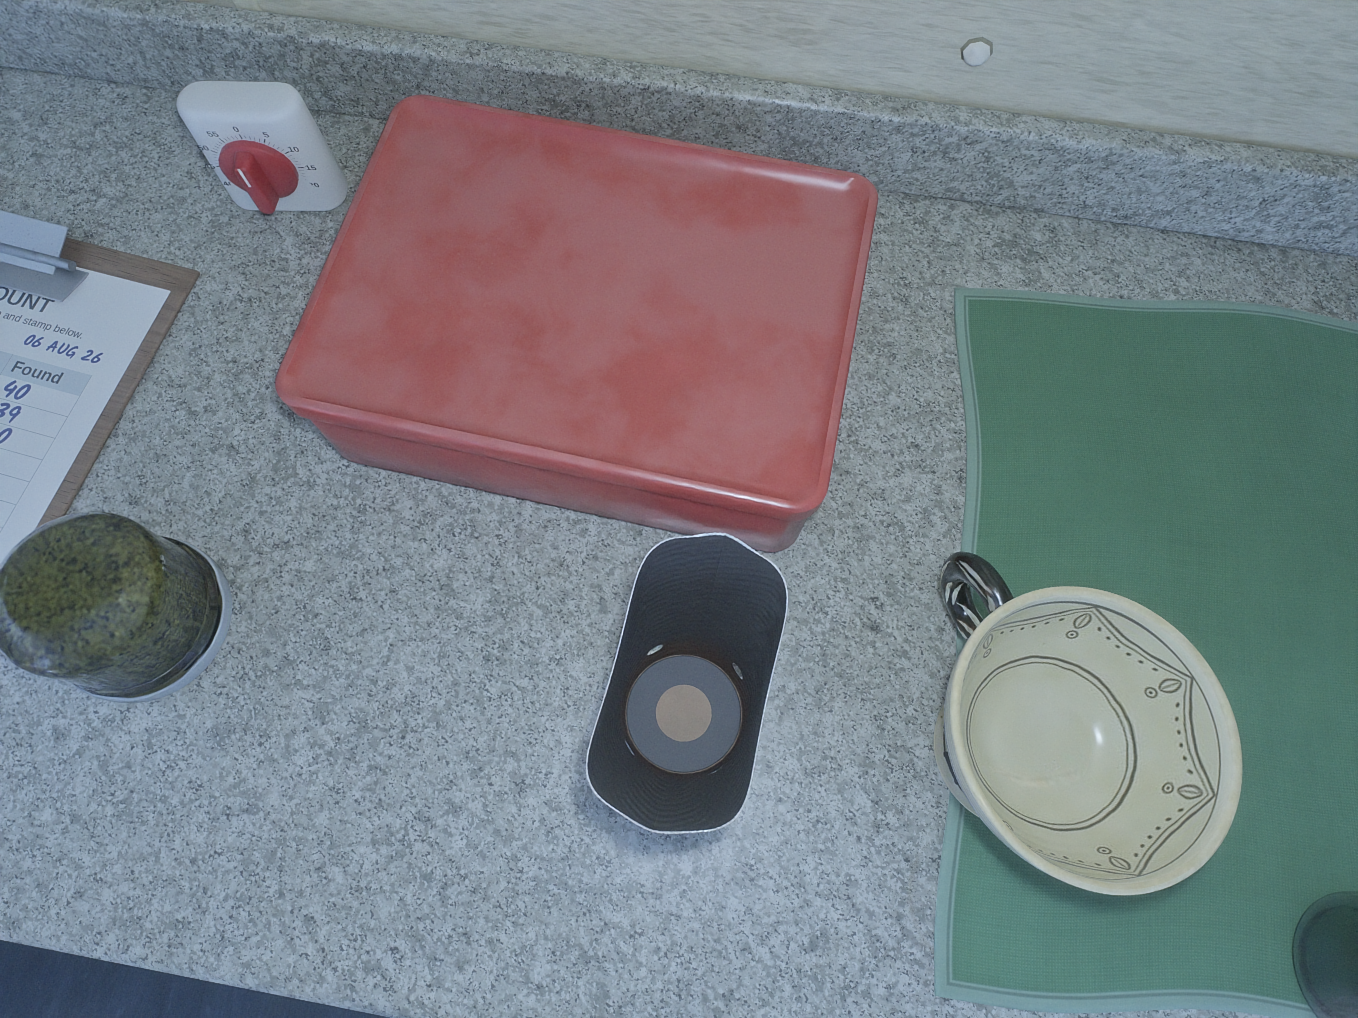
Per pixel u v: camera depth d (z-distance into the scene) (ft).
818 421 1.311
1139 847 1.114
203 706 1.393
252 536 1.495
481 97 1.702
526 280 1.405
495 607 1.453
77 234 1.713
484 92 1.688
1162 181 1.607
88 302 1.642
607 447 1.301
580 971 1.263
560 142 1.499
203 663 1.392
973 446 1.555
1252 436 1.565
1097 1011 1.244
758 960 1.270
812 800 1.348
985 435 1.563
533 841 1.325
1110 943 1.275
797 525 1.351
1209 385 1.601
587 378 1.342
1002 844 1.322
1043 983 1.256
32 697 1.397
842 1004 1.250
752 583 1.137
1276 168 1.542
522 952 1.272
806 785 1.356
